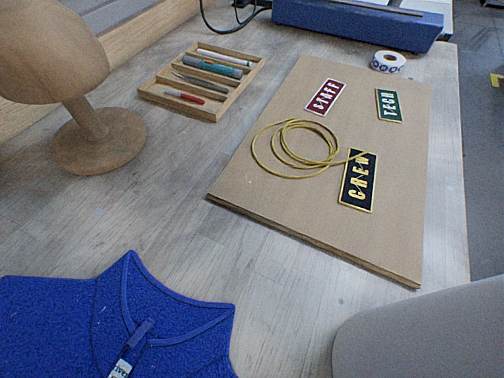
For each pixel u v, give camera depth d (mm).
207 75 522
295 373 241
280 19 679
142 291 279
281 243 319
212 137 431
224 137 431
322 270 300
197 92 495
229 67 520
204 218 339
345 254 303
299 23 666
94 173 376
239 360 247
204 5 756
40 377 232
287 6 647
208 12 747
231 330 259
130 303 272
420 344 131
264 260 306
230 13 745
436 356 117
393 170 376
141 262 299
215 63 529
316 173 366
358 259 299
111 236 322
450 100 501
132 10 568
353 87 503
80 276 292
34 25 241
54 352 243
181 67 537
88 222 333
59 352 243
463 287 135
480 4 3152
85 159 374
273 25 699
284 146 397
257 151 395
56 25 252
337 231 316
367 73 534
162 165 393
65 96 278
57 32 251
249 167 376
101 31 520
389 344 158
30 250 310
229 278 293
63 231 326
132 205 350
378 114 450
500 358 89
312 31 679
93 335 251
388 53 572
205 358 241
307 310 274
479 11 3021
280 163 381
